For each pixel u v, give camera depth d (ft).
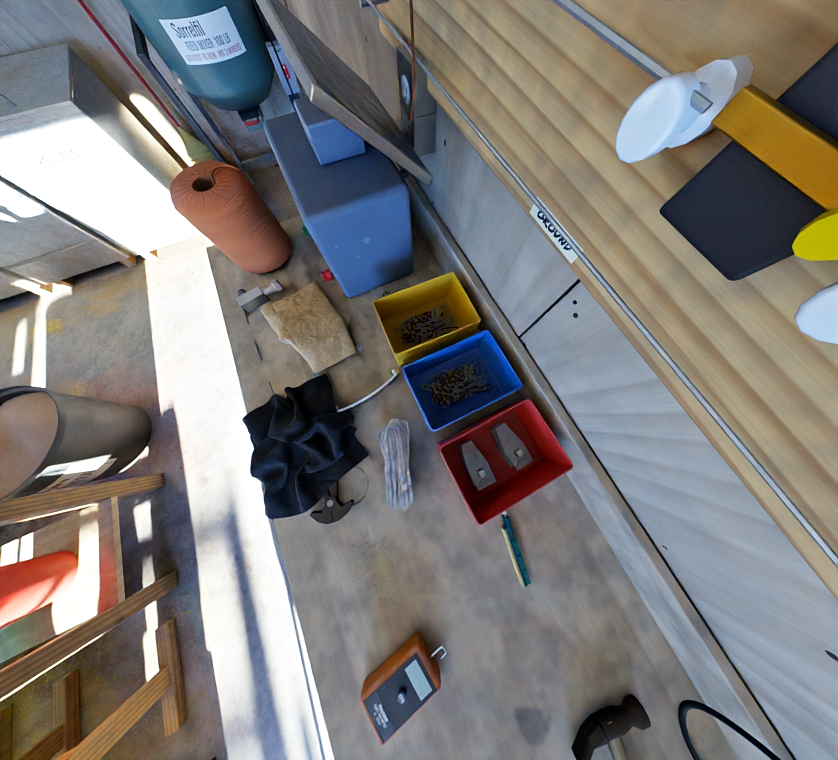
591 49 0.500
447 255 1.619
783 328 0.423
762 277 0.420
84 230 4.501
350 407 1.436
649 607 1.179
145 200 4.477
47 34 3.717
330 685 1.114
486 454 1.412
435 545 1.283
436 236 1.654
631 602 1.211
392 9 1.053
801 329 0.323
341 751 1.049
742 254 0.386
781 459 0.500
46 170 3.682
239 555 3.735
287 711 3.203
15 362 4.694
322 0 1.909
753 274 0.428
